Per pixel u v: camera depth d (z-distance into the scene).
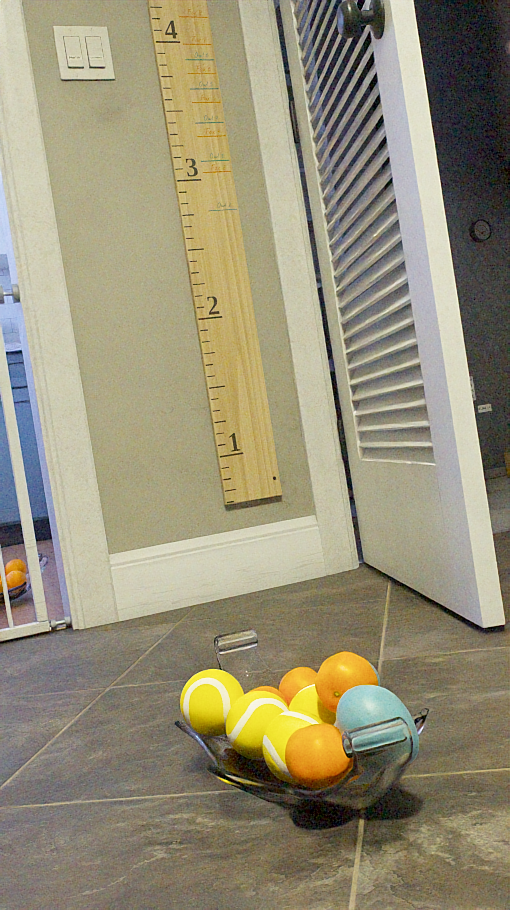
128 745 1.053
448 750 0.889
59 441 1.808
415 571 1.611
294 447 2.001
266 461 1.959
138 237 1.890
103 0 1.879
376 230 1.556
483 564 1.290
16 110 1.796
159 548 1.880
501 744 0.883
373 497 1.848
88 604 1.818
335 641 1.396
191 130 1.921
